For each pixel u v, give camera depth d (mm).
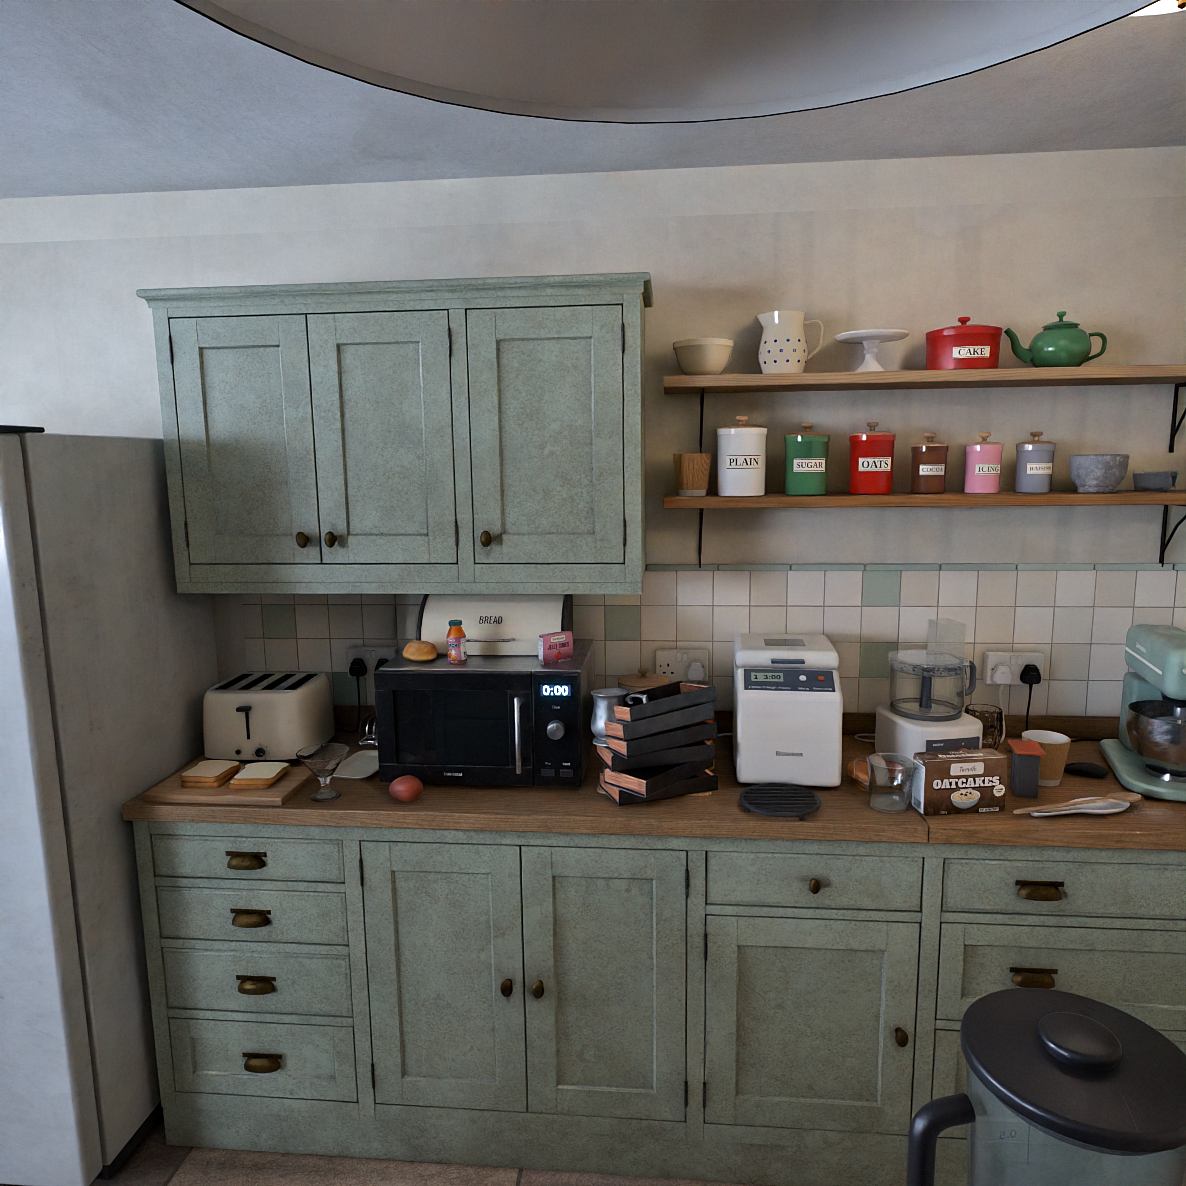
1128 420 2201
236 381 2075
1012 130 1980
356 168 2177
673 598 2374
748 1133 1963
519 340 1996
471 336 1998
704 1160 1989
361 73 283
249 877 1985
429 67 296
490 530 2065
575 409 2010
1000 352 2206
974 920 1835
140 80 1668
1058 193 2135
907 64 295
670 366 2289
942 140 2037
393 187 2284
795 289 2229
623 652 2410
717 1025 1929
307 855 1959
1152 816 1814
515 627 2120
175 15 1430
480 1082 2011
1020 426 2228
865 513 2298
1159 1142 507
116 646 2010
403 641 2466
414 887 1955
